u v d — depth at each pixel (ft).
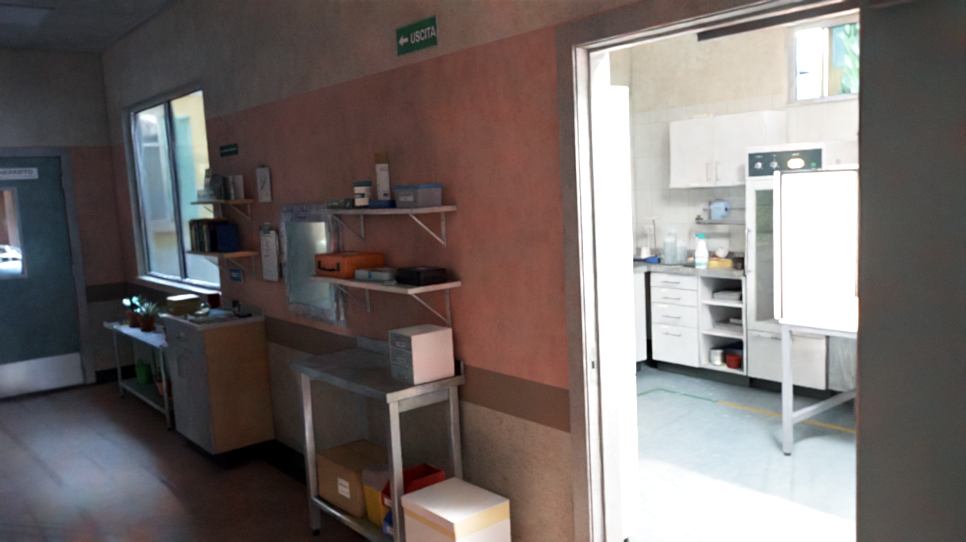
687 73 21.561
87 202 22.925
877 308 5.802
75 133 22.611
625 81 22.913
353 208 11.467
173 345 16.304
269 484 14.424
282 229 14.118
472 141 9.824
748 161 18.260
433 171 10.556
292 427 15.223
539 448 9.495
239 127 15.550
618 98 10.206
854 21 18.076
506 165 9.370
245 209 15.800
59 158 22.395
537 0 8.638
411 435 11.787
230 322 15.205
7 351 21.866
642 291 20.853
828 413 16.843
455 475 10.601
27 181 21.920
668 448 15.215
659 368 21.229
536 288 9.207
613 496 9.099
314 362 11.704
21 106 21.712
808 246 14.805
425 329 10.374
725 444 15.272
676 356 20.485
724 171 19.811
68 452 16.896
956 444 5.384
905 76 5.431
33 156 21.932
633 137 23.284
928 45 5.268
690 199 21.962
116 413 19.810
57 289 22.567
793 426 16.120
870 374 5.910
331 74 12.418
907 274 5.568
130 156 22.215
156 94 19.456
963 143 5.134
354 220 12.389
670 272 20.177
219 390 15.151
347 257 11.233
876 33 5.585
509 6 9.003
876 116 5.651
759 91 19.939
